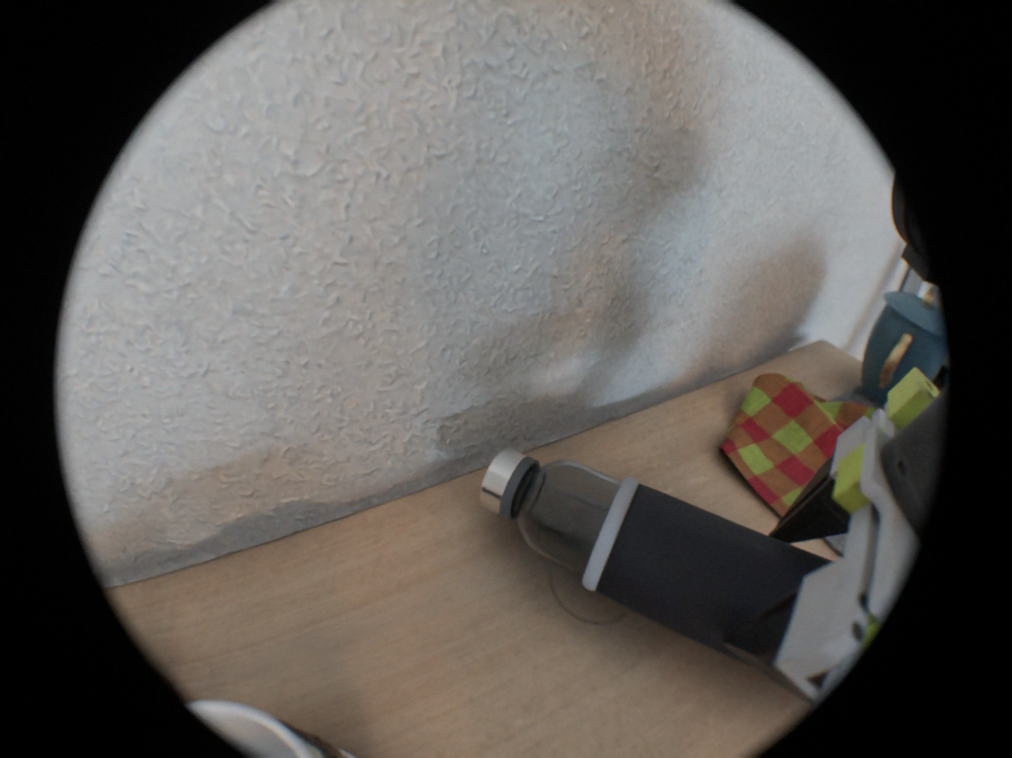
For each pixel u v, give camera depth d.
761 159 0.292
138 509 0.227
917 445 0.111
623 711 0.184
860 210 0.404
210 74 0.133
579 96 0.207
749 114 0.261
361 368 0.246
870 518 0.121
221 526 0.265
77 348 0.162
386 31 0.154
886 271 0.539
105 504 0.213
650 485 0.303
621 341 0.341
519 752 0.171
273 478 0.263
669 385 0.417
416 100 0.176
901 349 0.305
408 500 0.293
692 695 0.188
